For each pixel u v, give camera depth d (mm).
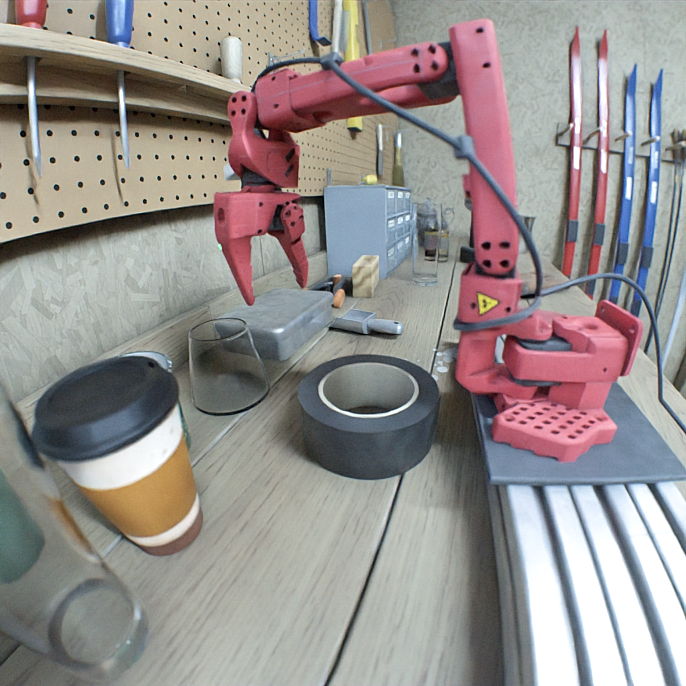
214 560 171
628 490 151
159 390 147
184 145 349
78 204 243
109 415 121
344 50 654
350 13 672
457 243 1314
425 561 169
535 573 119
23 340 228
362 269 616
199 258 442
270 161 229
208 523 196
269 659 119
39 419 115
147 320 371
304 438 267
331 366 298
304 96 180
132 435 125
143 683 98
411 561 170
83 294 284
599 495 158
